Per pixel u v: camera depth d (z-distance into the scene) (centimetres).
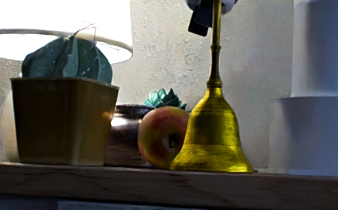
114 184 48.8
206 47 94.0
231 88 92.2
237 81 92.0
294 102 63.5
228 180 46.0
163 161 60.7
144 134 60.9
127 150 68.7
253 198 45.3
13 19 72.0
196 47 94.5
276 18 91.1
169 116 60.7
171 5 96.5
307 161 62.0
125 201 48.6
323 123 61.7
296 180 44.4
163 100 83.0
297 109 63.2
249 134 90.8
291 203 44.4
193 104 93.9
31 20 71.7
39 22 71.6
